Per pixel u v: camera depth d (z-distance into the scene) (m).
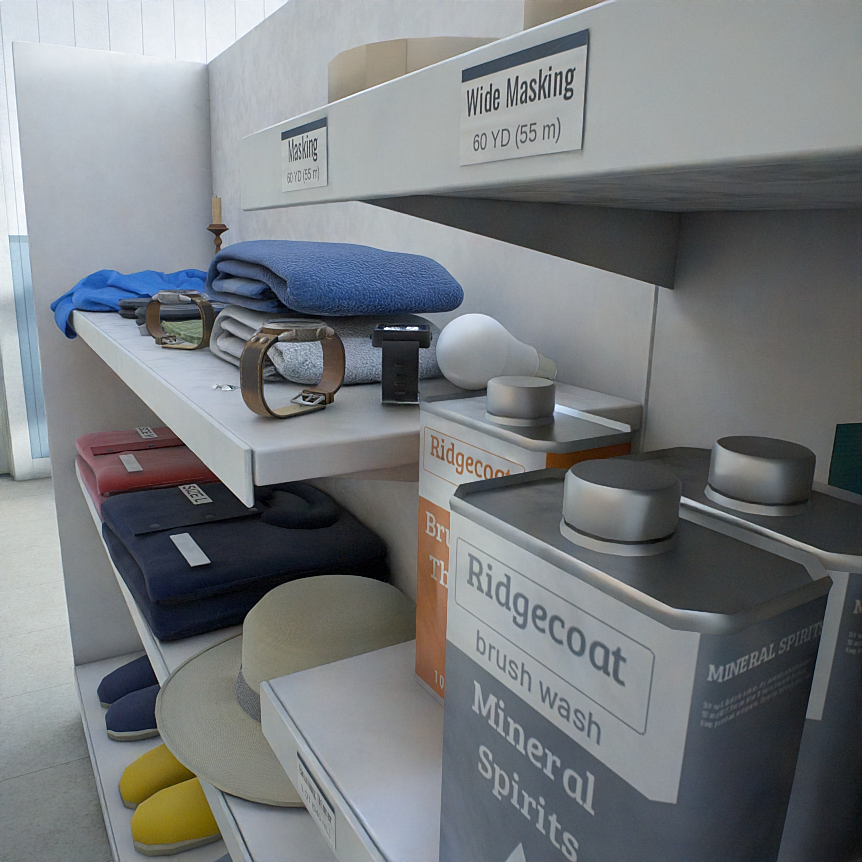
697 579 0.194
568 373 0.623
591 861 0.205
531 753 0.224
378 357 0.594
